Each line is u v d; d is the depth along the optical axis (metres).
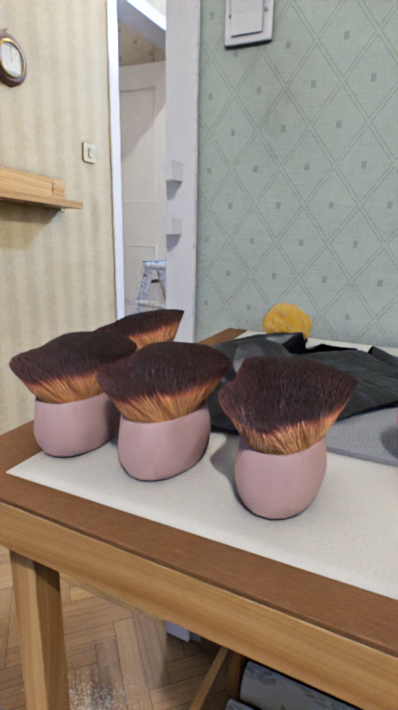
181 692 0.967
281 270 0.780
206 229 0.825
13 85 1.640
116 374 0.299
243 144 0.759
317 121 0.700
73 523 0.266
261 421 0.244
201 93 0.771
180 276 0.858
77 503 0.285
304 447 0.262
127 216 3.306
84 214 2.086
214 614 0.231
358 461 0.344
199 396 0.306
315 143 0.708
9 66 1.604
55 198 1.754
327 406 0.256
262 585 0.223
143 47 3.154
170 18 0.752
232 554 0.243
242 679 0.937
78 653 1.050
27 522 0.284
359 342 0.750
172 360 0.316
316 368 0.302
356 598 0.216
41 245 1.880
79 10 1.891
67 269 2.036
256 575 0.229
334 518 0.275
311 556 0.243
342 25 0.655
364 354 0.546
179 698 0.954
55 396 0.320
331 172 0.708
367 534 0.261
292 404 0.252
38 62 1.741
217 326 0.862
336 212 0.719
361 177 0.691
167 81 0.780
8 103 1.647
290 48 0.693
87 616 1.150
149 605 0.251
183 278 0.857
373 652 0.195
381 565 0.237
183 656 1.048
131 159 3.183
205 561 0.238
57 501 0.287
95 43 2.001
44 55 1.762
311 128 0.706
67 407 0.325
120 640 1.085
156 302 2.744
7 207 1.704
